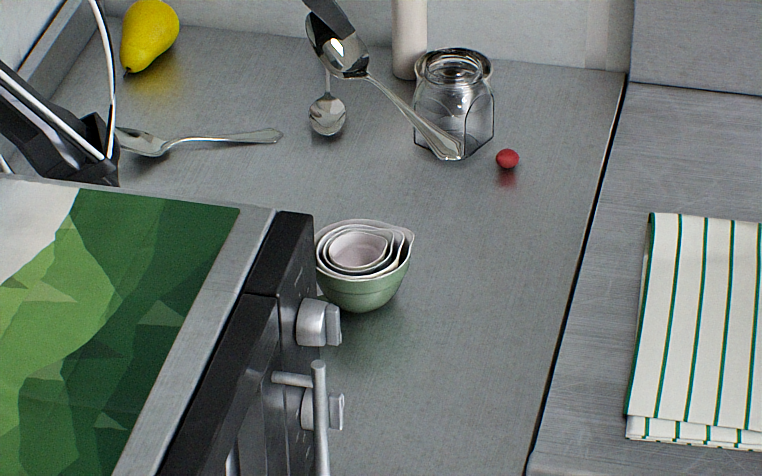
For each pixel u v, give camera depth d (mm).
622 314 1990
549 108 2280
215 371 1530
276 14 2411
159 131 2259
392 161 2204
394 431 1863
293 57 2376
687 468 1817
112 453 1457
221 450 1493
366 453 1841
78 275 1621
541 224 2109
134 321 1574
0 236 1665
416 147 2224
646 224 2105
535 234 2095
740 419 1855
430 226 2110
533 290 2022
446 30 2369
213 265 1629
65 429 1478
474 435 1857
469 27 2359
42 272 1625
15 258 1641
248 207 1691
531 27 2339
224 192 2165
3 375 1527
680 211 2122
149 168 2203
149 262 1633
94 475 1439
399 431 1863
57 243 1655
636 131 2240
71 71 2361
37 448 1462
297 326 1670
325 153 2219
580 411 1880
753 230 2053
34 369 1532
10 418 1489
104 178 1930
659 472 1782
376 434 1861
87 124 1981
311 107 2269
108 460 1451
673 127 2245
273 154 2219
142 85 2335
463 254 2071
